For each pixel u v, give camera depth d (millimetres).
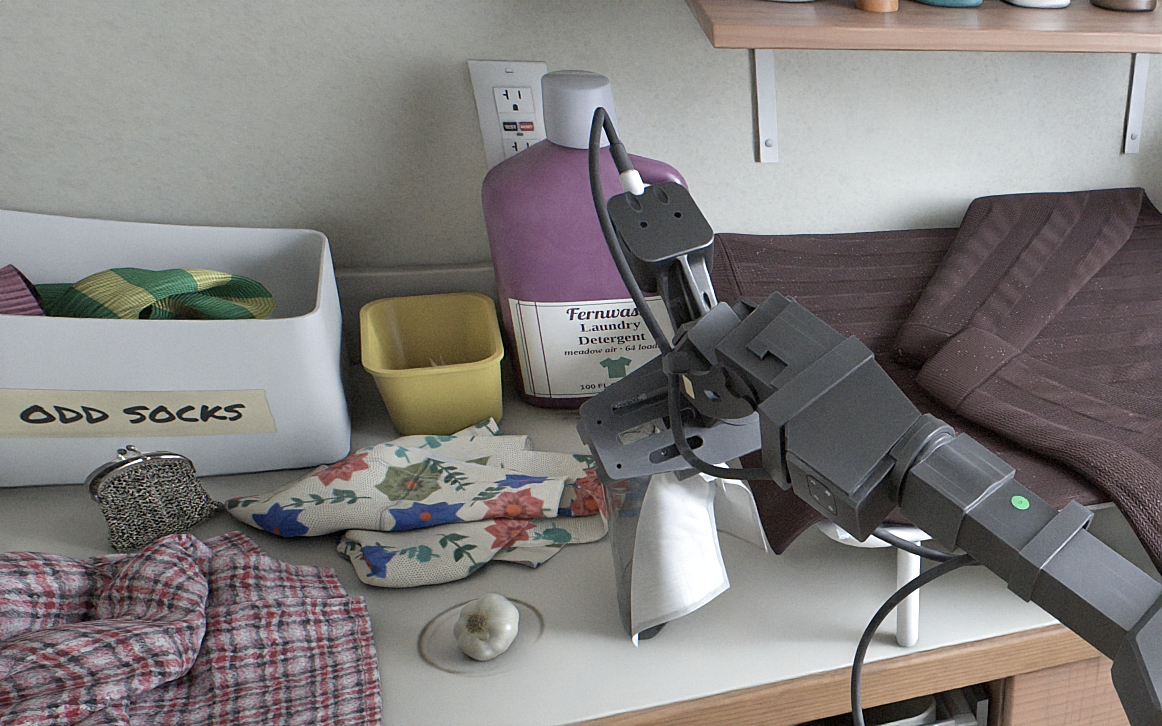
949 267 1270
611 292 1168
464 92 1167
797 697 953
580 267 1143
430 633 942
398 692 889
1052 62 1405
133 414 1009
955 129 1398
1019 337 1166
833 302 1205
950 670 1010
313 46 1105
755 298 1182
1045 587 553
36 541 975
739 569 1053
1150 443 1021
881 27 1072
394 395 1107
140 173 1113
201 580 893
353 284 1197
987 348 1095
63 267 1094
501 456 1101
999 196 1406
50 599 868
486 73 1162
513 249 1119
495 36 1153
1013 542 555
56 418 995
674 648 963
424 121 1166
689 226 658
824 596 1038
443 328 1226
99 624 841
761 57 1259
